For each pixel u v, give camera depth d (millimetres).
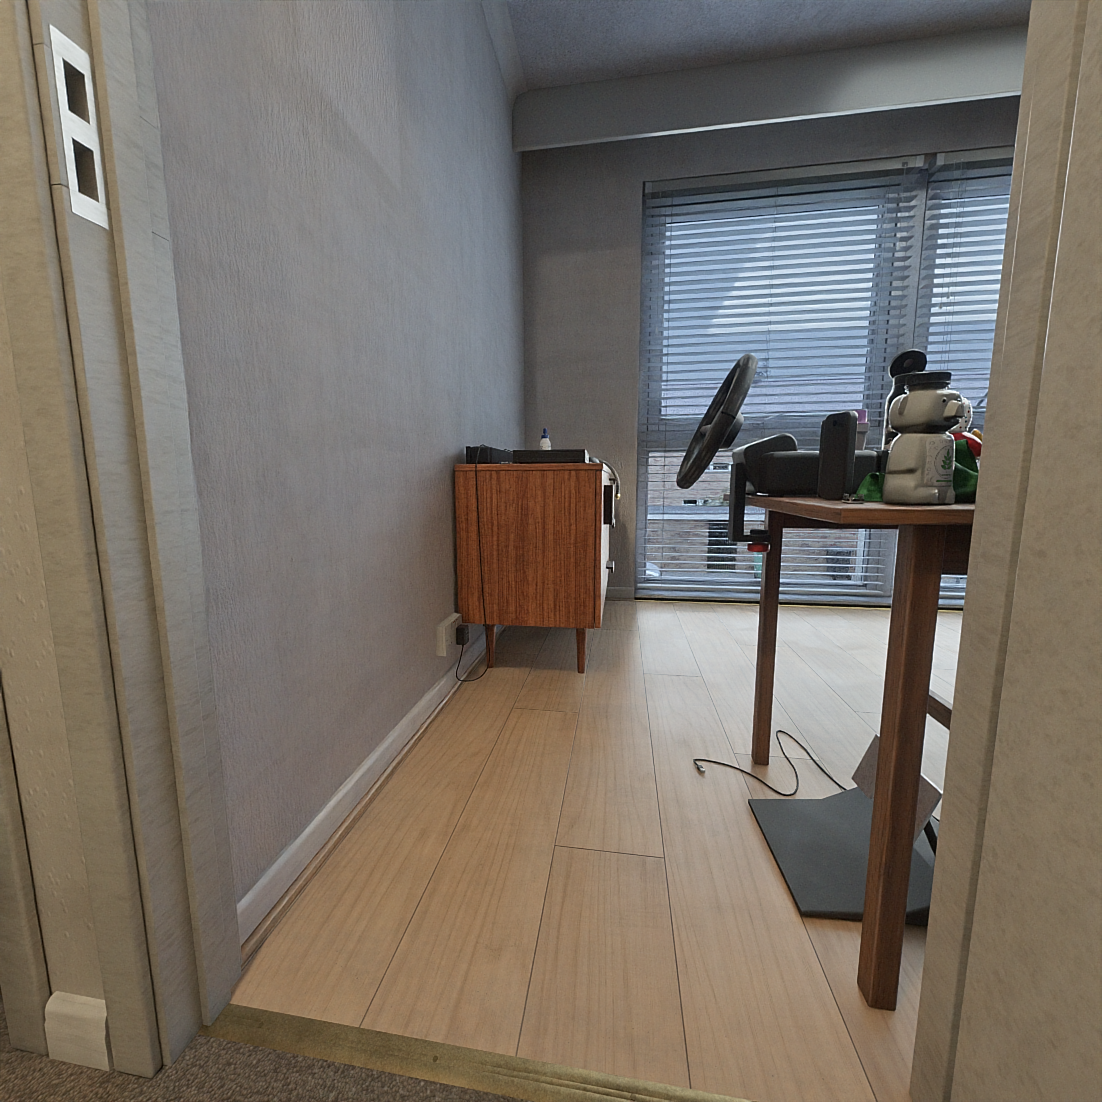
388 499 1090
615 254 2412
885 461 760
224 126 630
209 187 609
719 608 2448
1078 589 287
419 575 1266
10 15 392
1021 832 325
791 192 2303
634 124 2118
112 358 463
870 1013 588
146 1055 522
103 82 444
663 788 1020
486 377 1855
